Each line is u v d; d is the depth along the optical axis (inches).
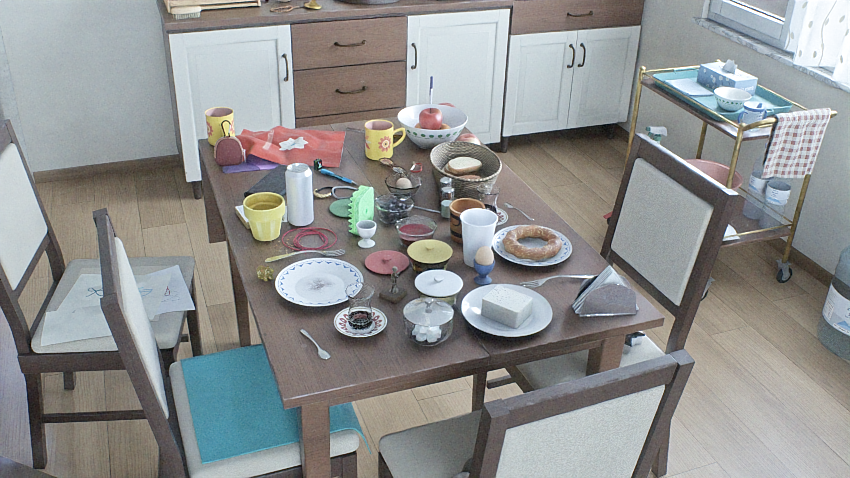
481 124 164.40
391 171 96.35
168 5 137.77
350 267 76.61
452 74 156.80
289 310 71.62
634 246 90.38
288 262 78.40
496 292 71.51
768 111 120.28
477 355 66.98
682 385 57.07
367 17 145.46
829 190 129.84
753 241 126.15
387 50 149.74
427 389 108.61
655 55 167.63
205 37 137.05
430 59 153.68
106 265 63.71
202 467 70.10
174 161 164.58
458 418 76.49
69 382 105.47
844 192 127.00
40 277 128.62
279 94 146.72
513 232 81.53
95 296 91.51
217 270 132.05
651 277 88.01
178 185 157.63
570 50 166.17
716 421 104.63
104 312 59.45
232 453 71.48
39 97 149.53
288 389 62.66
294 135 102.82
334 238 82.57
